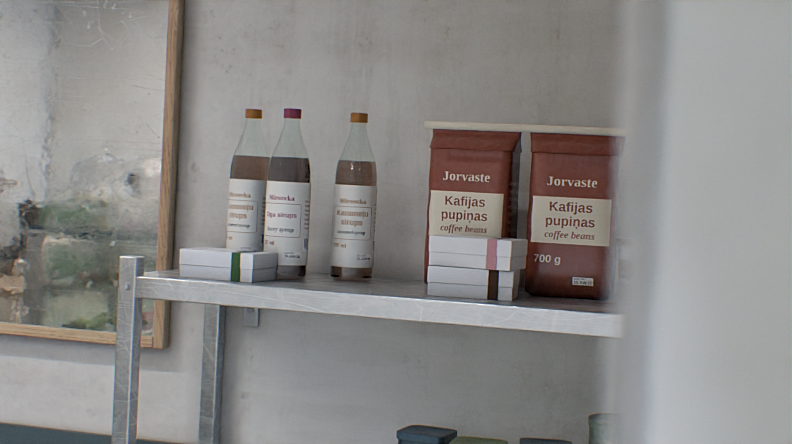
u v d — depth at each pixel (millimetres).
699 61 214
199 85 2435
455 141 2143
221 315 2402
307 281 2152
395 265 2328
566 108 2236
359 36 2342
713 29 213
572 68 2232
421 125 2311
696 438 215
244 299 2032
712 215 214
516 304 1929
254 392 2410
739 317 213
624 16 2206
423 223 2312
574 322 1883
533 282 2090
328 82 2361
